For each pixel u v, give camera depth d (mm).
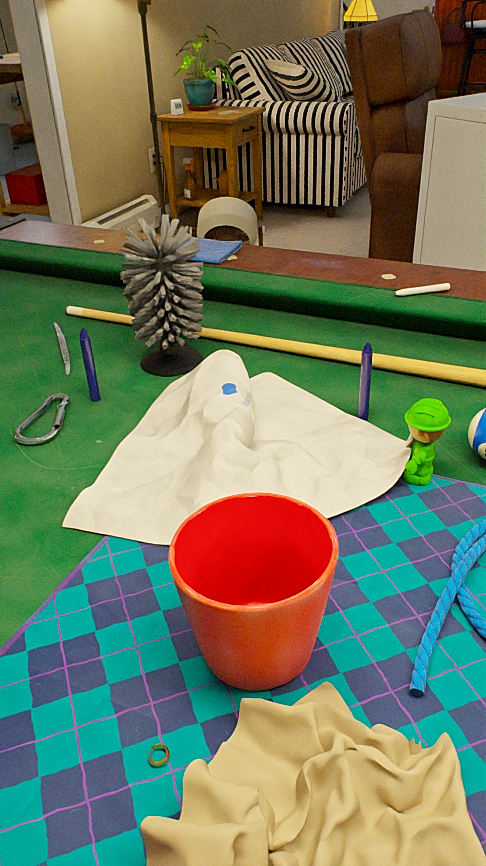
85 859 368
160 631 496
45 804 393
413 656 469
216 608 389
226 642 411
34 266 1120
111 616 510
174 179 3784
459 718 428
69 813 389
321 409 740
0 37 6009
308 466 632
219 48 4237
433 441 601
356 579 532
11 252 1118
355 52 2416
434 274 955
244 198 3849
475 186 1456
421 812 372
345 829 365
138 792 397
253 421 662
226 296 993
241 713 424
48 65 2957
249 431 638
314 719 400
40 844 375
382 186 2416
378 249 2567
